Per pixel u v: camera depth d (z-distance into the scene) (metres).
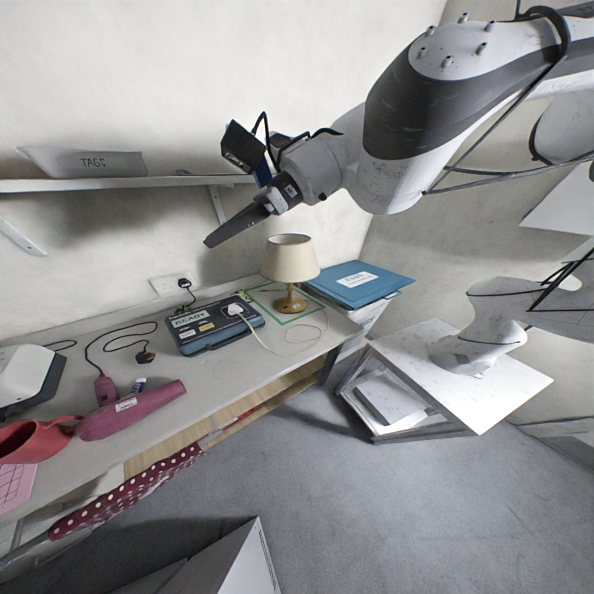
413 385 0.591
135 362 0.588
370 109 0.162
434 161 0.184
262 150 0.224
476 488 0.896
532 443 1.040
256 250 0.866
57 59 0.347
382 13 0.536
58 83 0.363
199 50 0.420
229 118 0.520
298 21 0.465
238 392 0.503
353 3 0.493
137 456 0.726
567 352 0.788
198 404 0.478
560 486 0.898
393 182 0.212
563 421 0.912
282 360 0.587
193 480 0.933
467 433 0.487
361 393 1.080
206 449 0.967
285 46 0.483
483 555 0.741
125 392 0.507
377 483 0.915
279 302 0.810
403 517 0.824
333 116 0.652
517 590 0.678
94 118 0.409
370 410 1.066
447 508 0.845
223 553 0.581
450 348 0.580
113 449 0.402
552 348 0.817
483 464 0.969
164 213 0.590
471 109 0.139
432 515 0.828
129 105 0.421
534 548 0.753
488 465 0.965
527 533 0.784
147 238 0.612
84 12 0.332
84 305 0.650
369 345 0.708
